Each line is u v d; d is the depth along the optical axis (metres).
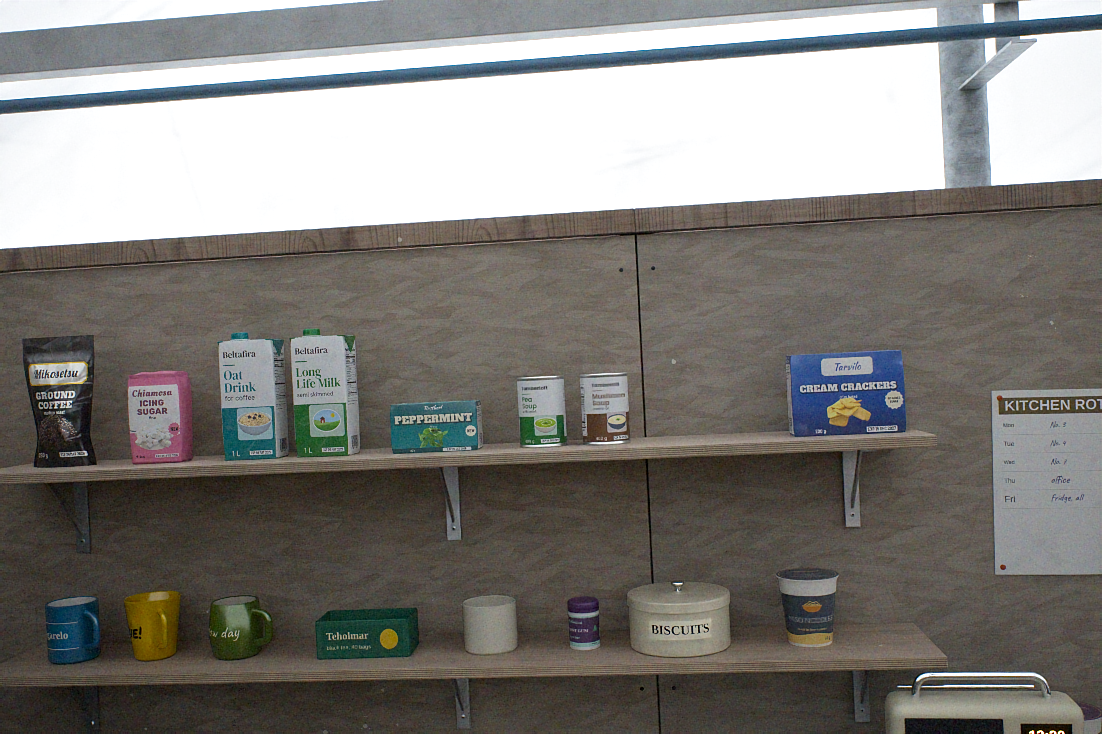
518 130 2.191
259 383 1.703
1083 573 1.706
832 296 1.743
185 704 1.859
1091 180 1.690
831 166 2.130
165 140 2.266
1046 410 1.708
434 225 1.795
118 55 1.898
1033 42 1.724
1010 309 1.716
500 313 1.797
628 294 1.776
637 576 1.779
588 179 2.178
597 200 2.177
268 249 1.823
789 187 2.139
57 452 1.744
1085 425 1.703
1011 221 1.714
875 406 1.609
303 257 1.830
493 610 1.659
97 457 1.870
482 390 1.802
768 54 1.782
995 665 1.724
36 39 1.913
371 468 1.616
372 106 2.221
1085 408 1.703
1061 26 1.728
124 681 1.659
